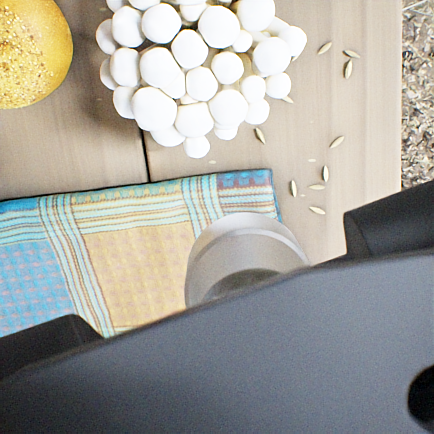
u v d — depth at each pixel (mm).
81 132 486
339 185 473
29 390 74
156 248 502
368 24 426
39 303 538
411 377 73
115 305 530
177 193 477
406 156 1415
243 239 175
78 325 125
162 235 496
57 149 495
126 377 74
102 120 480
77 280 523
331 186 474
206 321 73
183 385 74
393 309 72
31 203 500
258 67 380
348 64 435
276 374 73
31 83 443
